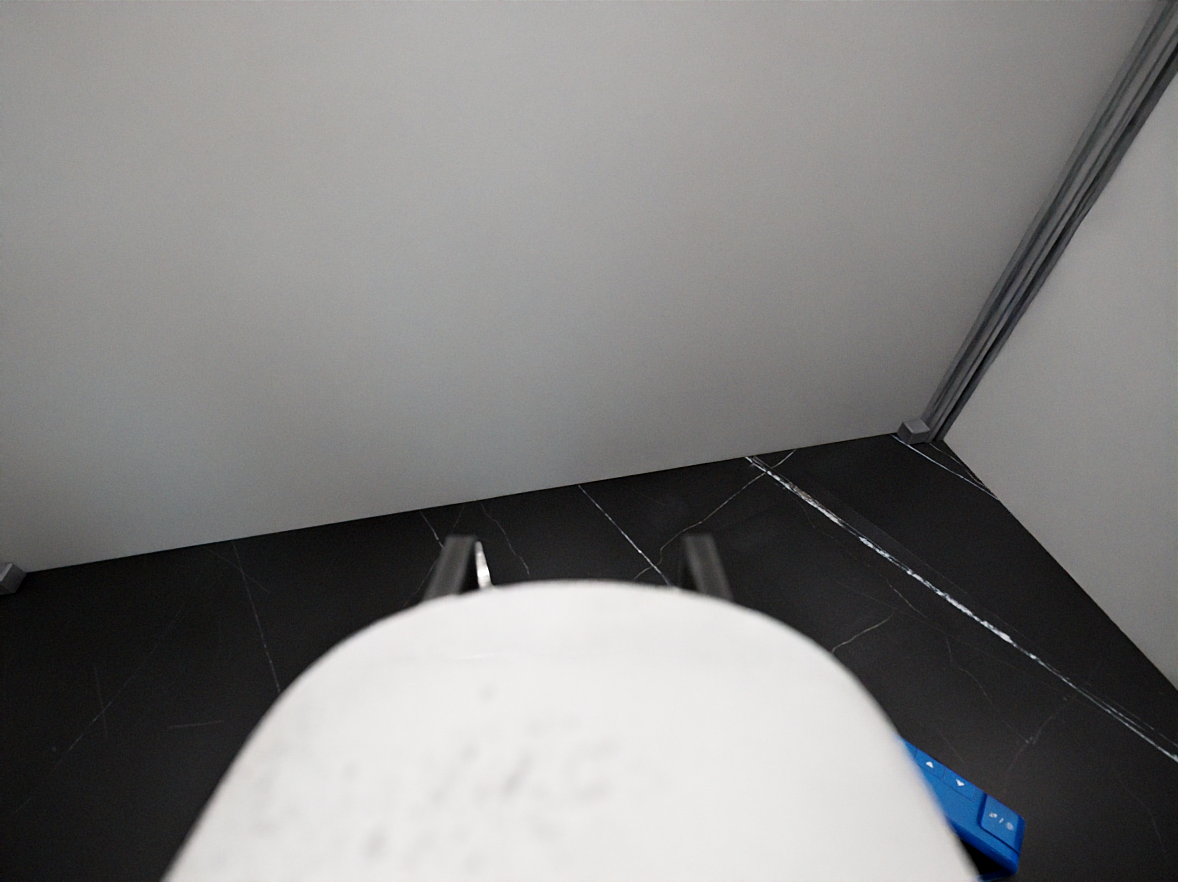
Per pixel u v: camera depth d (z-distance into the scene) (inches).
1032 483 17.41
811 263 14.88
